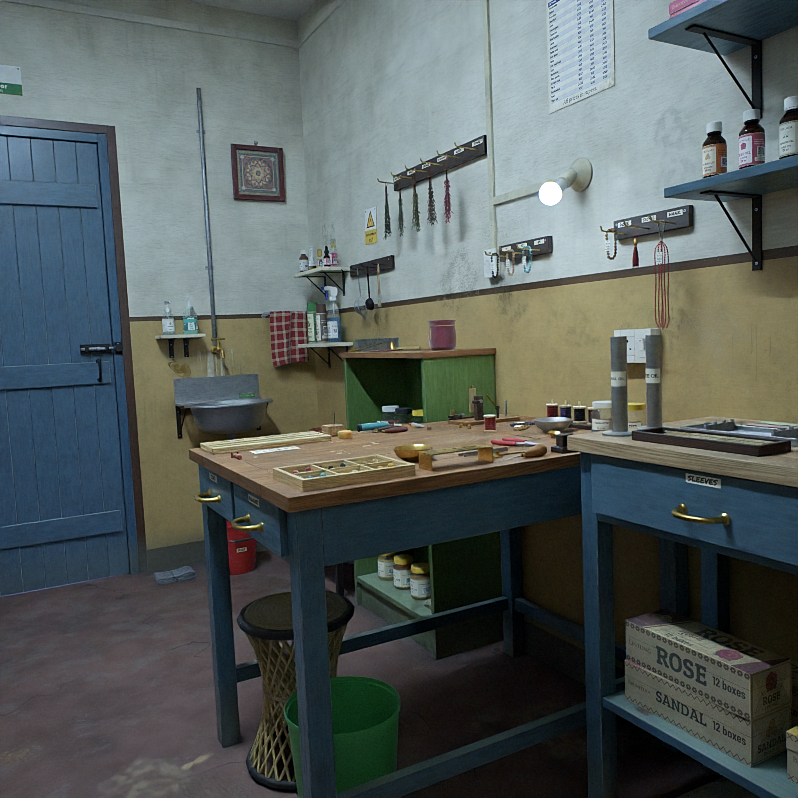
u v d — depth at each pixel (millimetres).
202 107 3501
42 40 3160
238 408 3326
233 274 3615
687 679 1362
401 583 2733
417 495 1414
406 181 2840
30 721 2122
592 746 1551
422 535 1424
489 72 2345
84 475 3348
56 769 1871
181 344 3512
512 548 2368
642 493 1354
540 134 2169
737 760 1279
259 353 3701
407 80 2808
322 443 1911
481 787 1718
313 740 1332
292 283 3766
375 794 1413
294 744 1506
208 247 3529
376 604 2820
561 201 2112
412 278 2894
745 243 1561
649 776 1732
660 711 1427
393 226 2996
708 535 1233
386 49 2931
